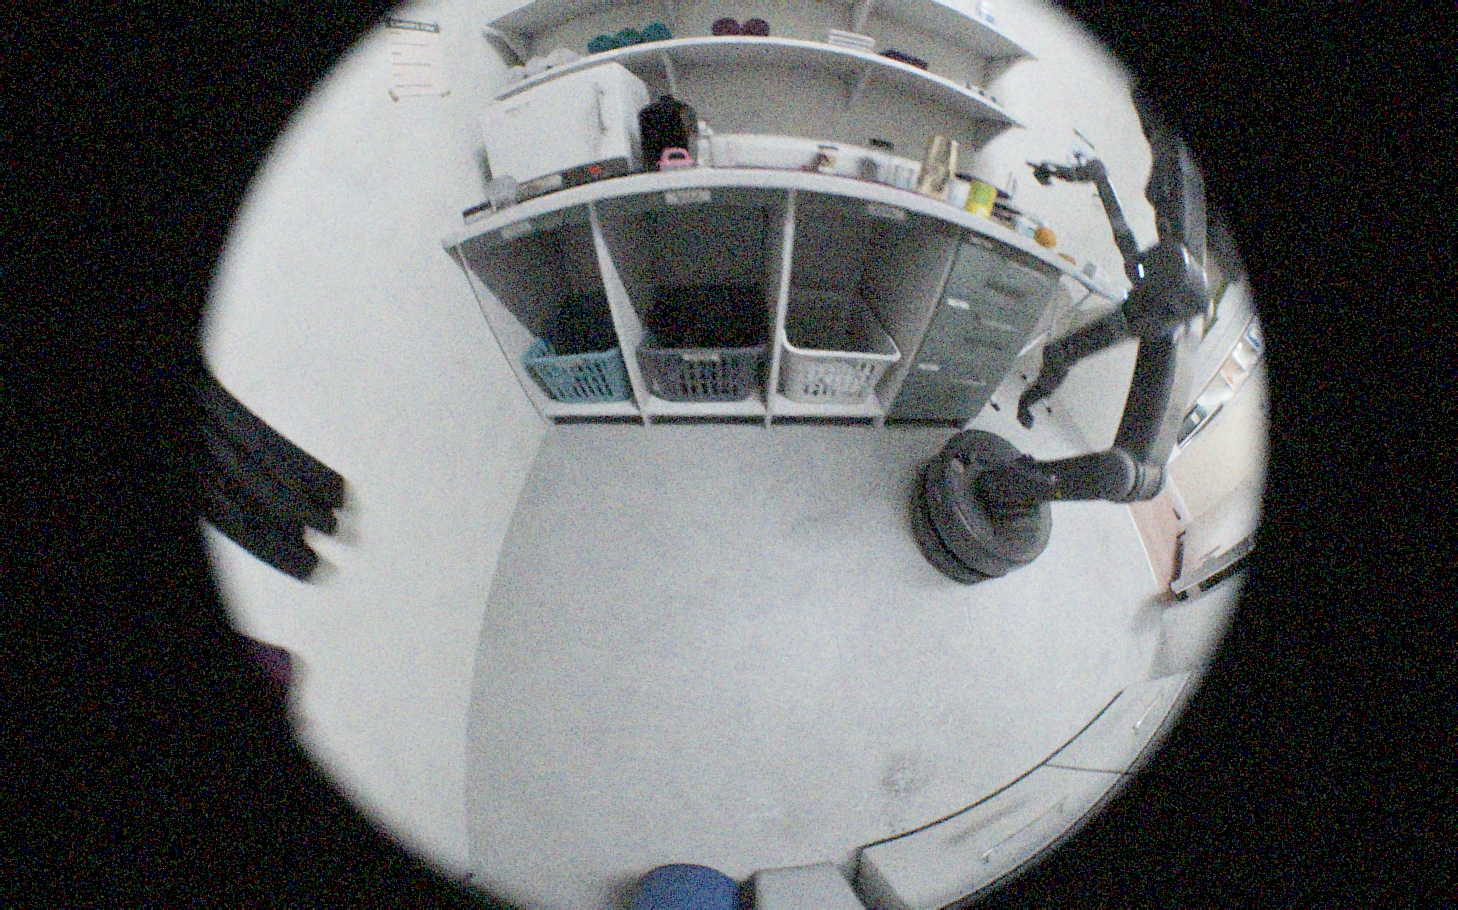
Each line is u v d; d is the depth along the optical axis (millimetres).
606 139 509
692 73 576
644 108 455
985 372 868
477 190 552
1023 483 505
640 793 370
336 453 272
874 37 384
